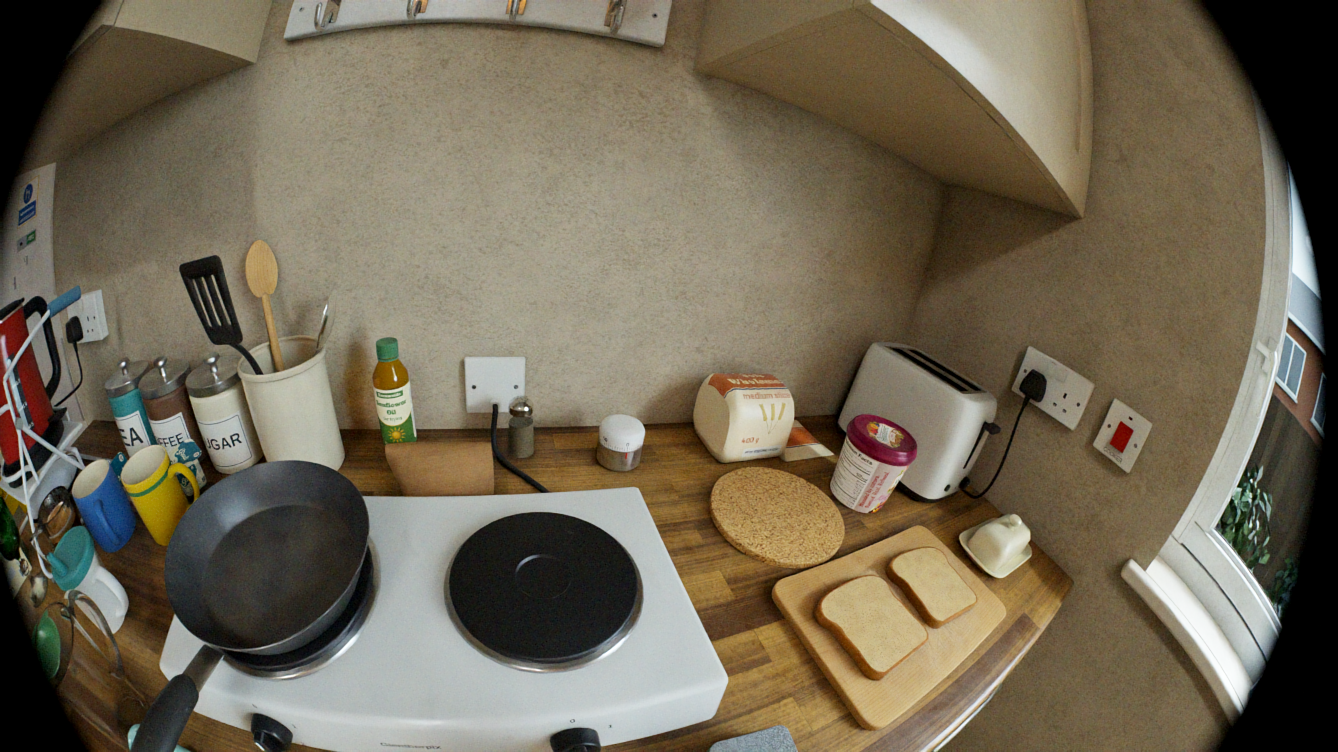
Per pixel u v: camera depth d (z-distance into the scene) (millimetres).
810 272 649
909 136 461
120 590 109
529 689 216
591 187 487
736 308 637
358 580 242
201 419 311
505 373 555
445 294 489
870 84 333
